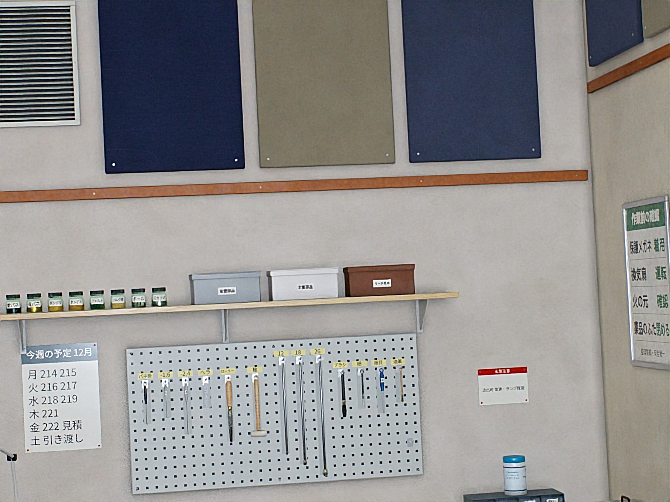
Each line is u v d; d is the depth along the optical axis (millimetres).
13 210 5449
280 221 5596
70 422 5447
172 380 5486
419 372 5653
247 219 5578
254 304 5348
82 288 5475
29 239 5453
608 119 5552
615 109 5467
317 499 5573
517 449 5698
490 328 5702
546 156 5764
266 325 5572
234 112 5557
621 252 5471
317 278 5411
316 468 5553
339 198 5634
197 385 5499
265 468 5524
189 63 5539
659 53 4942
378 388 5601
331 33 5626
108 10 5502
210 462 5495
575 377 5744
